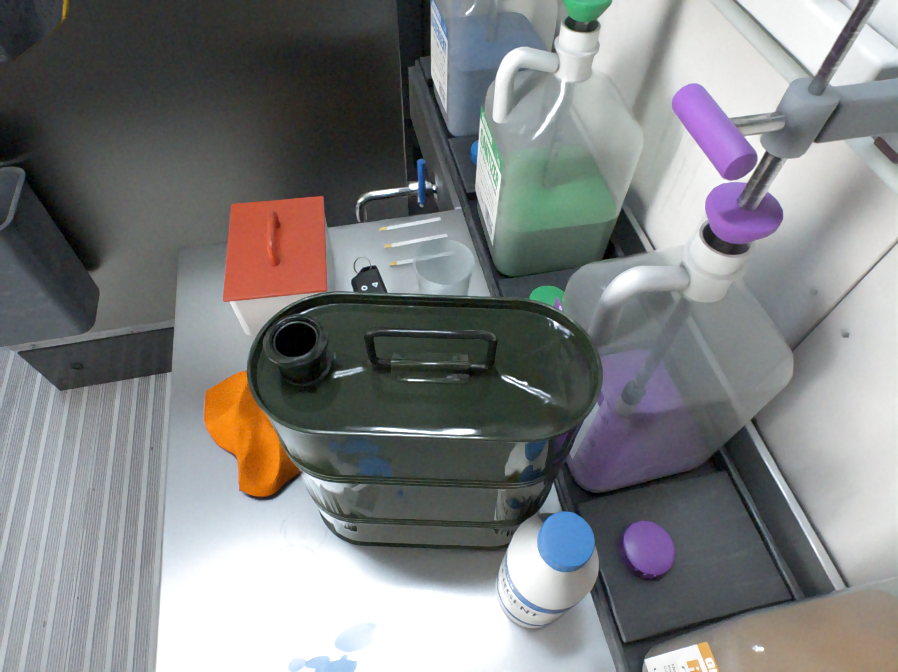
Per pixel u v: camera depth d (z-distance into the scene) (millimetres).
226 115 1045
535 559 407
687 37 572
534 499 446
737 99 517
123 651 1246
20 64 900
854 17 265
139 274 1315
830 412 472
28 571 1335
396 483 404
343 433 333
